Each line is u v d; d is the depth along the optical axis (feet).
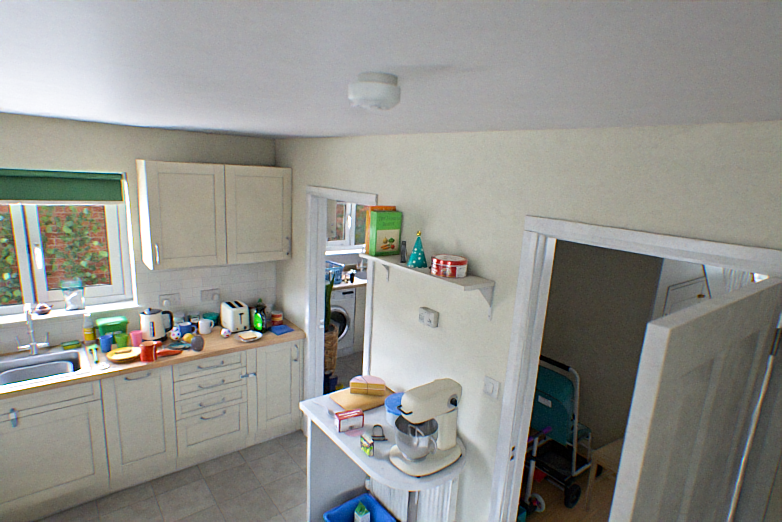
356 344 17.833
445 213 7.189
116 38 2.465
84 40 2.564
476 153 6.563
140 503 9.441
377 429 7.496
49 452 8.628
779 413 4.032
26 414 8.248
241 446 11.400
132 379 9.113
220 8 1.862
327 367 14.798
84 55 2.962
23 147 8.855
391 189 8.225
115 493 9.681
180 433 10.116
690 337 2.551
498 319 6.542
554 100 3.533
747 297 3.150
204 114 6.353
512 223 6.182
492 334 6.660
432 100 3.922
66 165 9.318
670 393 2.539
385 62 2.628
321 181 10.221
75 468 8.965
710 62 2.226
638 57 2.203
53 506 9.043
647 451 2.505
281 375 11.479
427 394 6.435
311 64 2.795
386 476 6.353
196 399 10.181
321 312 11.522
